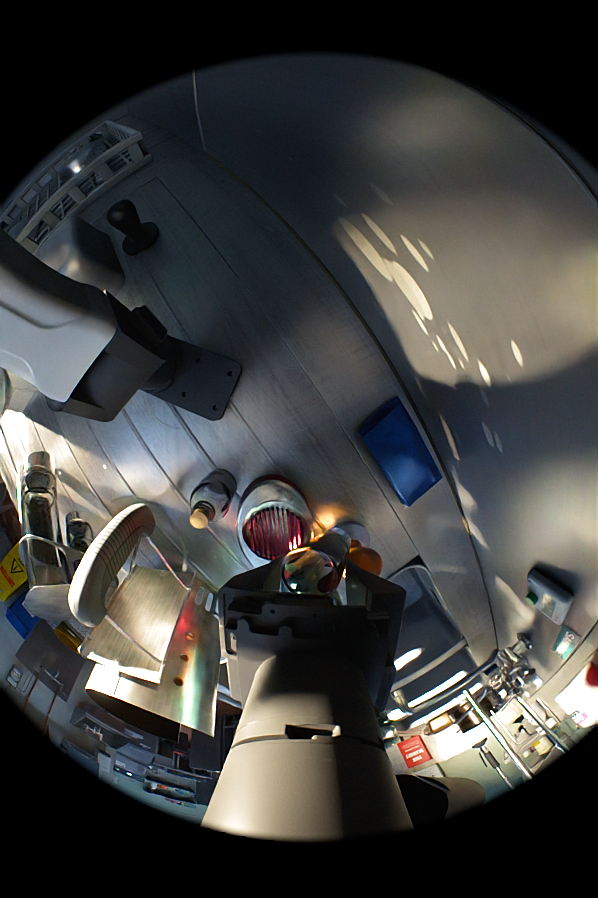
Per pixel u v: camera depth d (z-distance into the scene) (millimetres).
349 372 282
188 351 240
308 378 280
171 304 236
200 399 251
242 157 153
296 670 74
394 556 341
